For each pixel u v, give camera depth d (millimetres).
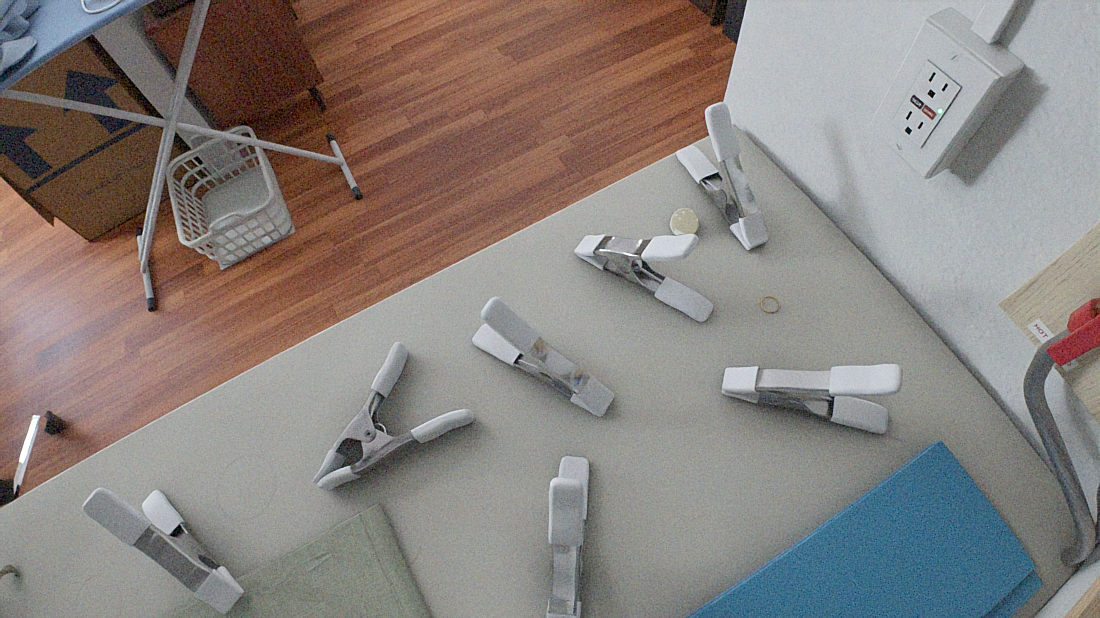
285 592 468
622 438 514
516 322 479
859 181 548
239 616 461
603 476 500
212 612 463
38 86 1376
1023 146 369
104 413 1563
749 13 566
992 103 364
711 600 443
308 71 1832
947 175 447
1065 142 336
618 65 2027
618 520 482
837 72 502
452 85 2052
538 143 1885
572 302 582
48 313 1755
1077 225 355
